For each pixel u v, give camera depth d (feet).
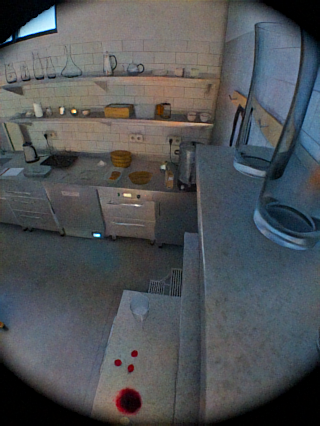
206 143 7.040
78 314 5.793
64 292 6.341
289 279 0.682
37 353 4.782
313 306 0.595
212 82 4.996
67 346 5.036
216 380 0.448
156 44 5.345
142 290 6.528
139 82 6.062
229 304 0.615
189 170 5.489
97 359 4.840
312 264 0.732
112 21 5.042
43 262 7.239
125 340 2.820
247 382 0.438
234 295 0.639
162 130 6.945
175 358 2.639
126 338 2.844
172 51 5.418
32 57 5.774
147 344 2.786
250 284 0.671
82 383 4.334
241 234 0.863
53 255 7.525
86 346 5.084
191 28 4.984
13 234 8.295
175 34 5.129
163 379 2.421
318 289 0.644
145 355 2.664
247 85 3.011
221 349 0.509
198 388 1.201
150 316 3.127
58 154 7.973
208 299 0.629
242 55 3.318
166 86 6.051
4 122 7.332
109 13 4.903
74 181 6.349
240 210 0.996
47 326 5.420
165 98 6.280
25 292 6.220
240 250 0.792
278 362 0.471
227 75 4.638
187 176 5.620
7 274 6.701
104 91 6.338
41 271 6.922
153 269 7.183
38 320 5.532
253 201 1.060
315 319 0.559
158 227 7.016
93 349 5.036
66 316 5.715
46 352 4.841
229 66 4.432
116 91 6.304
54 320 5.584
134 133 7.125
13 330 5.185
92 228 7.628
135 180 6.114
